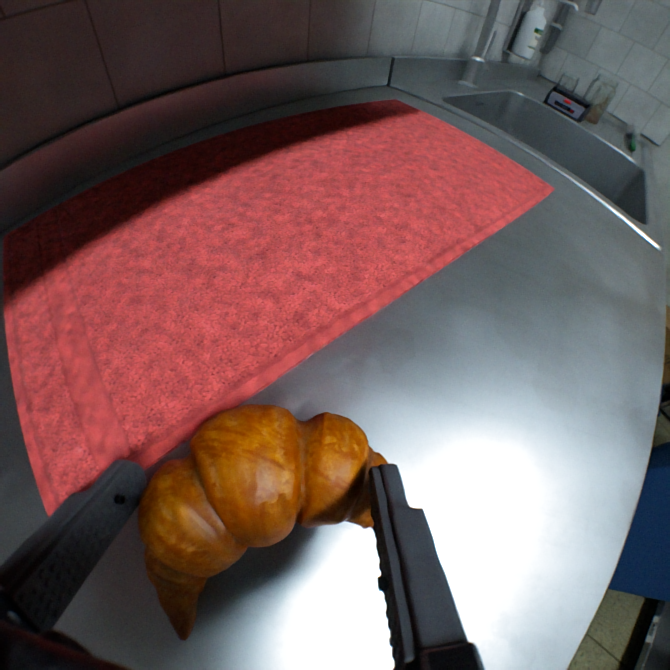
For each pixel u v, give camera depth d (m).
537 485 0.157
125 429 0.150
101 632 0.098
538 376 0.195
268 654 0.106
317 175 0.281
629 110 0.789
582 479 0.159
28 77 0.166
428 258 0.234
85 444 0.142
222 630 0.110
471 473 0.159
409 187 0.286
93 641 0.095
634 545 0.604
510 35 0.631
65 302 0.186
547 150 0.771
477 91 0.598
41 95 0.185
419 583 0.060
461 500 0.151
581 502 0.151
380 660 0.108
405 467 0.159
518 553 0.136
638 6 0.529
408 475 0.157
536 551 0.137
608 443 0.172
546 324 0.220
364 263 0.224
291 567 0.129
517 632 0.113
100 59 0.202
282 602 0.120
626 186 0.638
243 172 0.277
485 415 0.178
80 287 0.194
